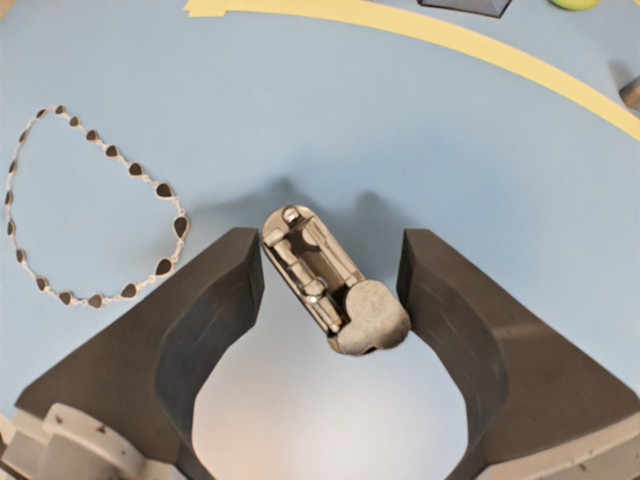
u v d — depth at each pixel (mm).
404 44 183
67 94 166
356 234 160
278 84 172
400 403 147
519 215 167
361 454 141
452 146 172
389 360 150
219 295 82
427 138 171
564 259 165
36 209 151
